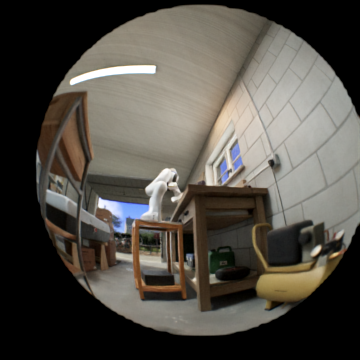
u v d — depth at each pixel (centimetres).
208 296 70.9
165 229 145.9
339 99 42.6
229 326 35.0
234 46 132.1
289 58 77.4
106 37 75.9
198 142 303.6
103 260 149.8
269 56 102.9
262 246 96.2
